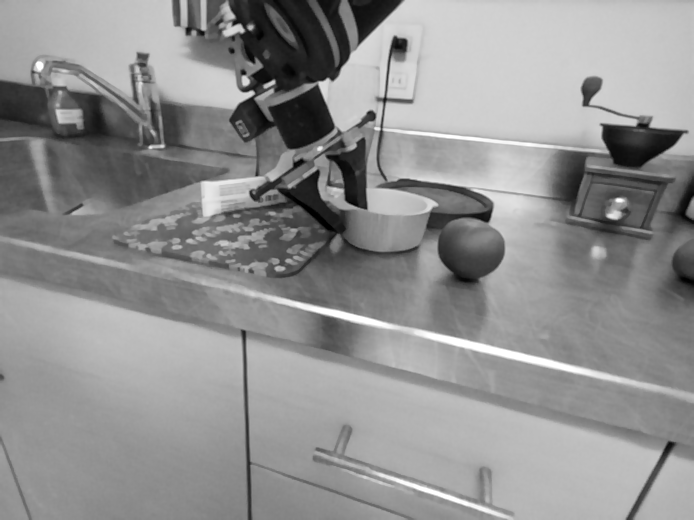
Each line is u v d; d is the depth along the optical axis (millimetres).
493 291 389
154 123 853
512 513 323
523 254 481
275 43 211
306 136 395
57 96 888
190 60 856
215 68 847
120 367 460
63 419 536
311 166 419
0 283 462
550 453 334
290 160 407
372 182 756
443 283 396
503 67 696
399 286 384
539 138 721
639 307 381
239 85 434
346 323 331
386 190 517
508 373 305
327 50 172
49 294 446
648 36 629
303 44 177
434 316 339
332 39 171
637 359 306
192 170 809
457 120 748
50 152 895
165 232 451
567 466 334
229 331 389
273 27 192
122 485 558
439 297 370
